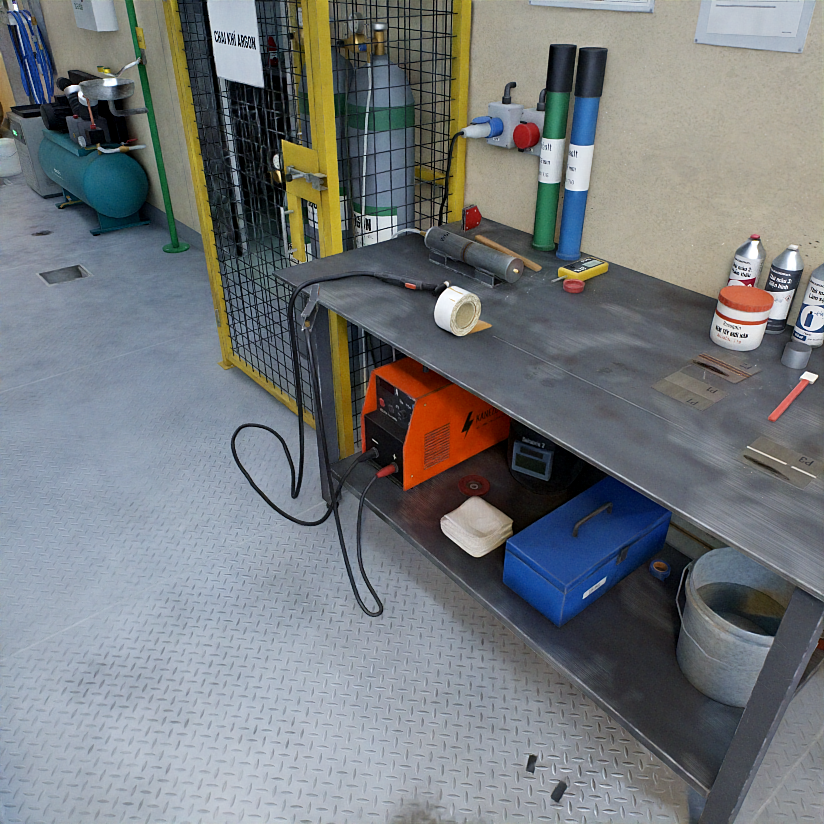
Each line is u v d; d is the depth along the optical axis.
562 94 1.896
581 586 1.727
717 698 1.570
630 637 1.727
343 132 2.476
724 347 1.609
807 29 1.481
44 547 2.267
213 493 2.494
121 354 3.352
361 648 1.940
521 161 2.211
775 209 1.662
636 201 1.943
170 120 4.190
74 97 4.594
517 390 1.451
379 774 1.643
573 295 1.853
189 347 3.412
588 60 1.782
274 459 2.661
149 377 3.171
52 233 4.785
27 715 1.768
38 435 2.790
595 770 1.652
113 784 1.622
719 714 1.553
